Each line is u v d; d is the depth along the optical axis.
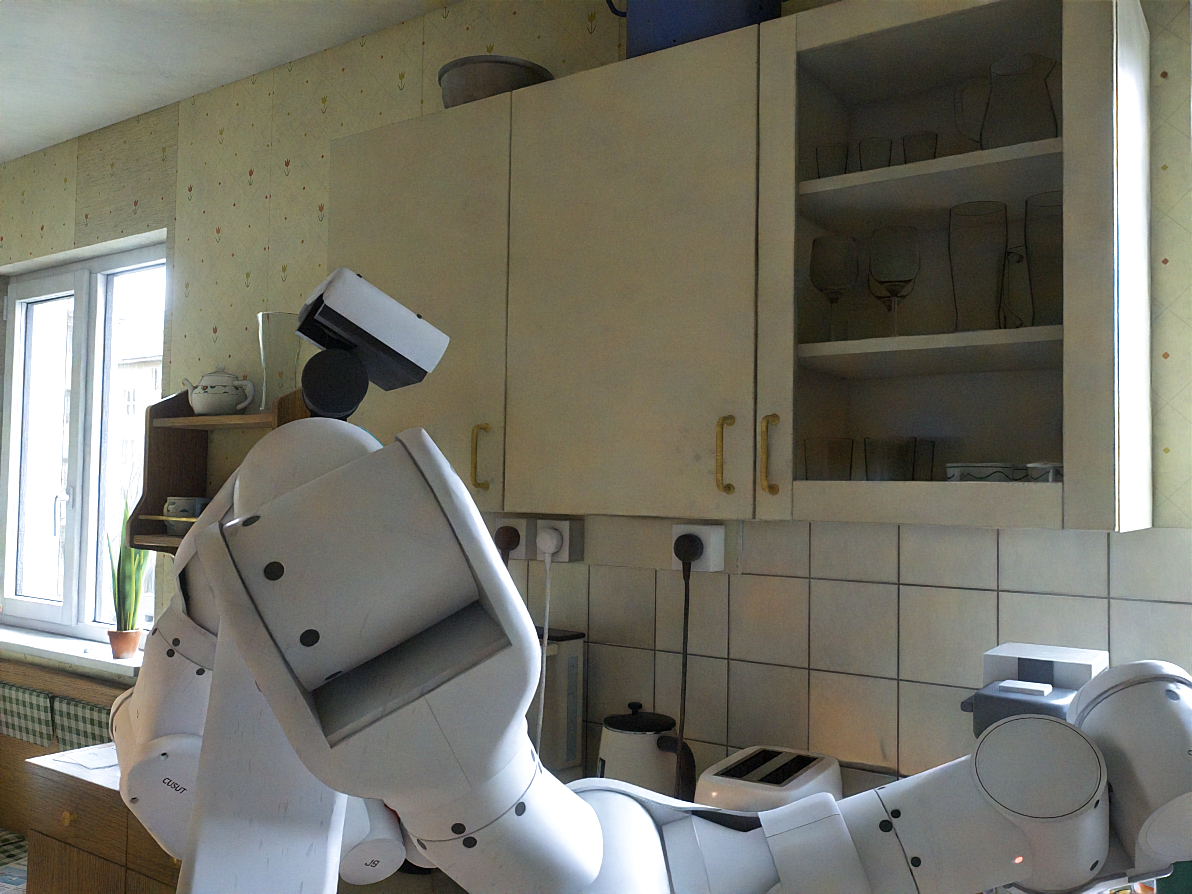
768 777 1.434
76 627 3.169
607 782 0.667
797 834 0.624
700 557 1.469
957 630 1.544
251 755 0.700
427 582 0.531
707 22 1.522
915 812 0.615
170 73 2.618
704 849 0.646
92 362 3.182
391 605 0.526
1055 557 1.469
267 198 2.562
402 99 2.297
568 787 0.665
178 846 0.993
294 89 2.519
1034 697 1.130
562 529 1.612
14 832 3.085
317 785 0.712
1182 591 1.377
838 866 0.601
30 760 2.276
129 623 2.824
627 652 1.881
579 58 2.014
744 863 0.624
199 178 2.733
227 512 0.916
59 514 3.144
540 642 1.821
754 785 1.377
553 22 2.056
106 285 3.208
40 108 2.878
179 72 2.611
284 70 2.545
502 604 0.537
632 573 1.882
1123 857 0.632
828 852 0.607
